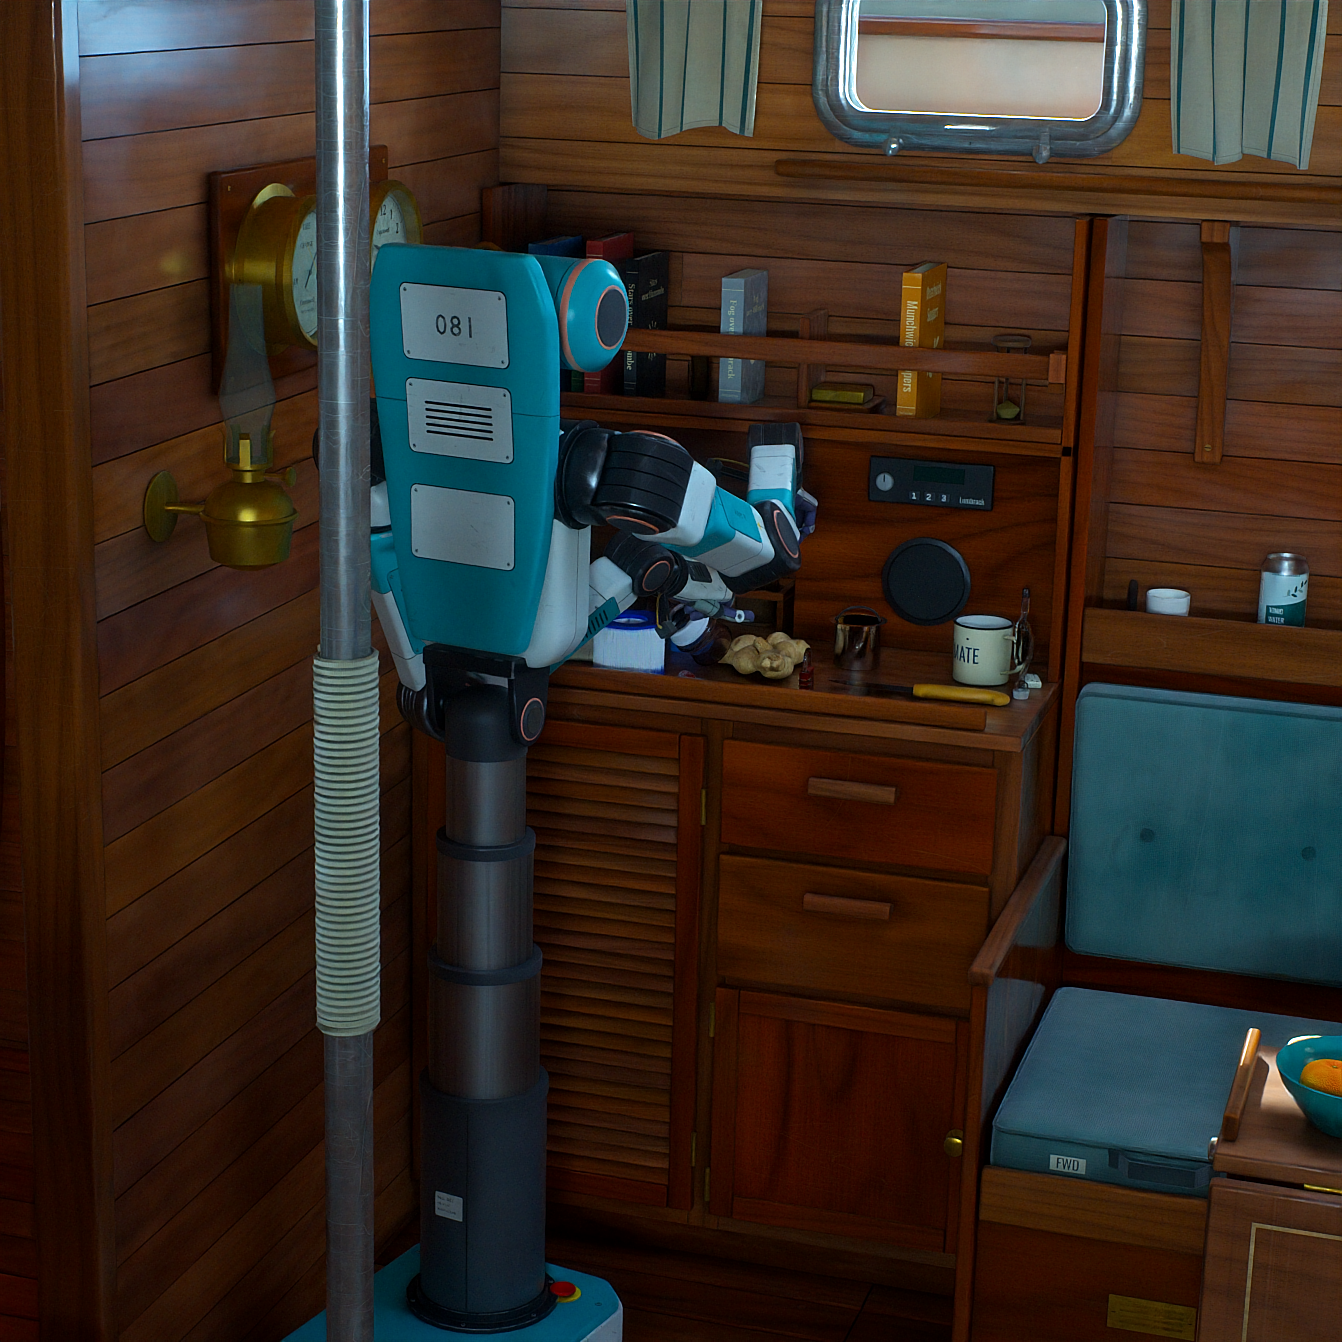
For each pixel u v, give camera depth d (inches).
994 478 158.55
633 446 123.27
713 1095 156.28
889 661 160.00
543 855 156.03
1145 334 159.36
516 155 161.55
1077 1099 143.10
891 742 148.73
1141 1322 139.65
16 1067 186.28
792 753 149.75
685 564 142.01
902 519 160.95
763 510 135.46
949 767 147.23
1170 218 157.32
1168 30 148.60
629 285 161.21
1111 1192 137.74
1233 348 158.02
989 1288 141.88
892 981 151.22
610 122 159.33
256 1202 143.38
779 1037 154.36
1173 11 144.57
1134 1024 153.16
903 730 147.40
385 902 156.38
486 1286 135.09
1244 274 156.82
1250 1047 116.66
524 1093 133.68
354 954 84.01
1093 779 156.14
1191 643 154.47
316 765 82.86
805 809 150.32
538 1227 136.24
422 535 127.50
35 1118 124.87
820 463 161.64
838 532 162.34
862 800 147.93
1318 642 152.28
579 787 154.50
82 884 121.12
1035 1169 139.94
